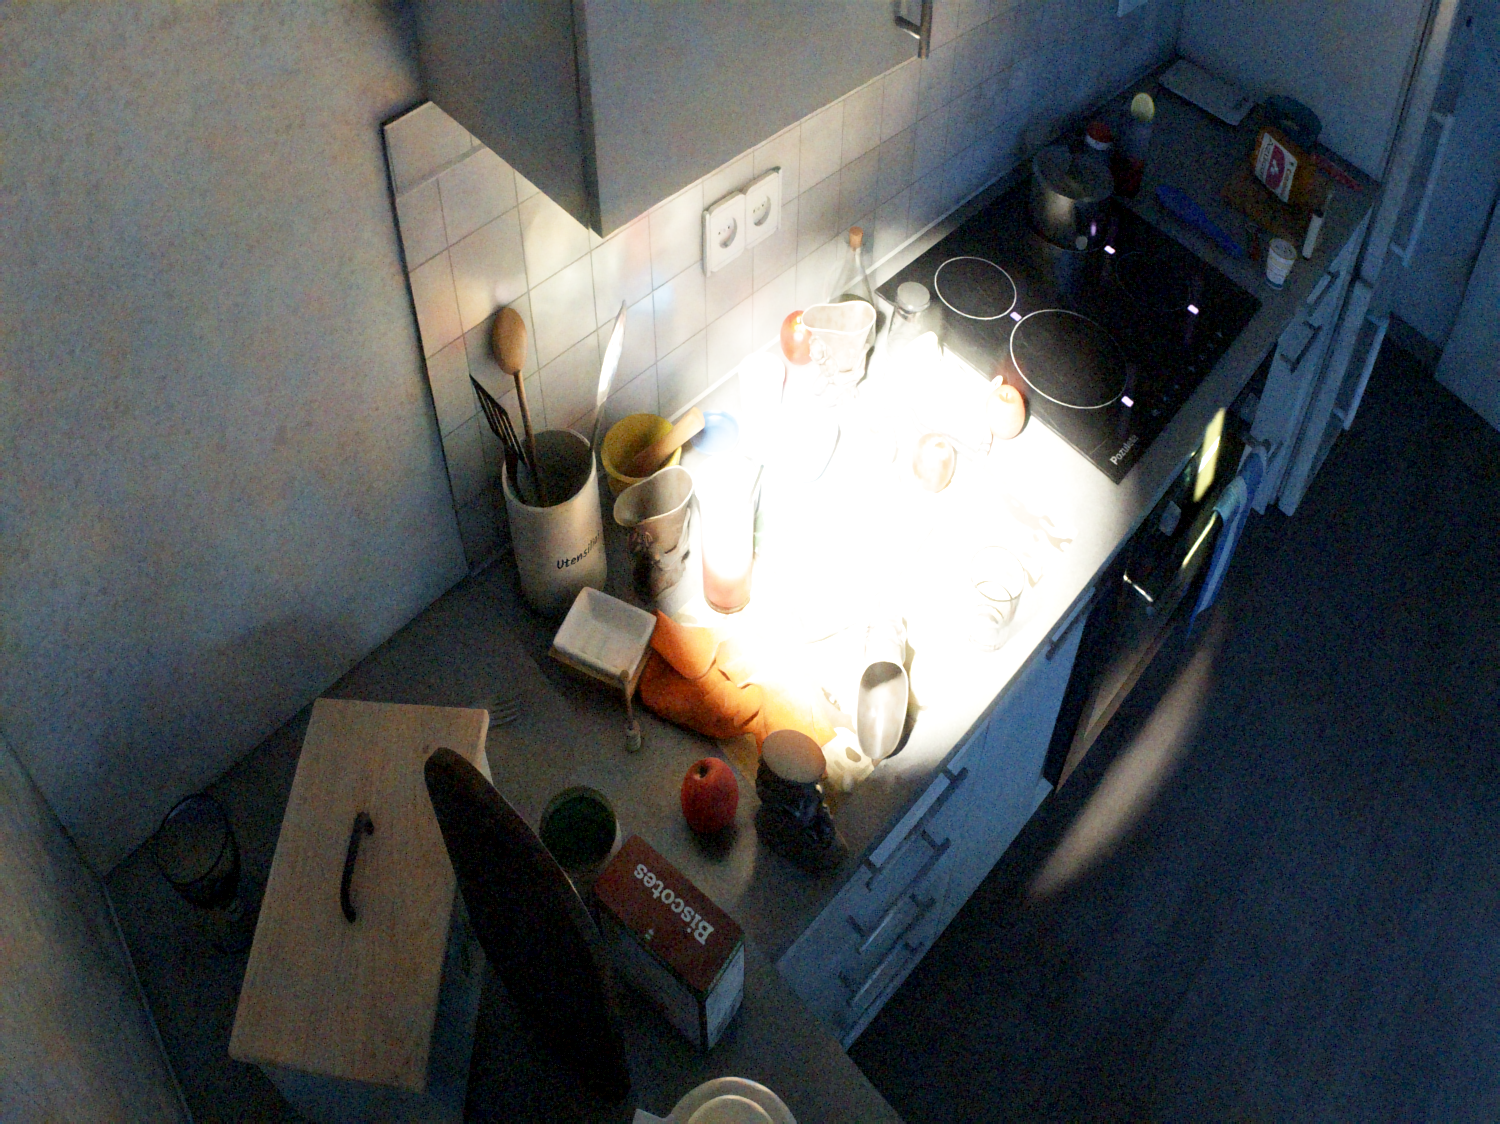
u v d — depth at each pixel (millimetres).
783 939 1112
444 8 922
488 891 873
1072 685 1776
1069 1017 1961
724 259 1492
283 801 1201
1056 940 2058
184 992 1051
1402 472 2854
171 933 1092
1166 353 1675
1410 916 2027
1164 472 1520
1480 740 2286
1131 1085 1871
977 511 1471
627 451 1482
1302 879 2104
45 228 787
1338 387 2401
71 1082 655
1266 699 2387
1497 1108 1744
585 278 1322
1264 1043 1896
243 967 1074
